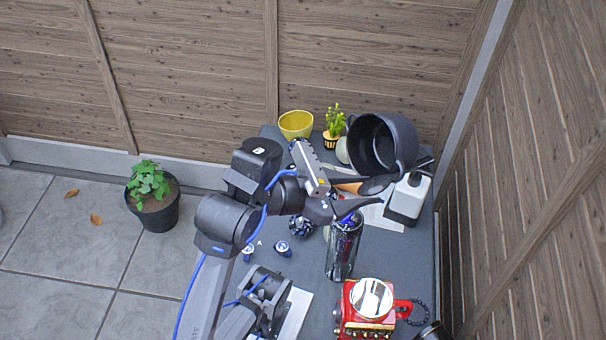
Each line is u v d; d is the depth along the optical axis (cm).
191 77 161.3
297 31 141.2
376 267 119.0
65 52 162.5
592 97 76.2
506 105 119.0
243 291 96.5
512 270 95.4
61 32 155.9
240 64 154.1
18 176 207.3
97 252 184.5
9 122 195.4
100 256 183.5
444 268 159.0
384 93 153.3
